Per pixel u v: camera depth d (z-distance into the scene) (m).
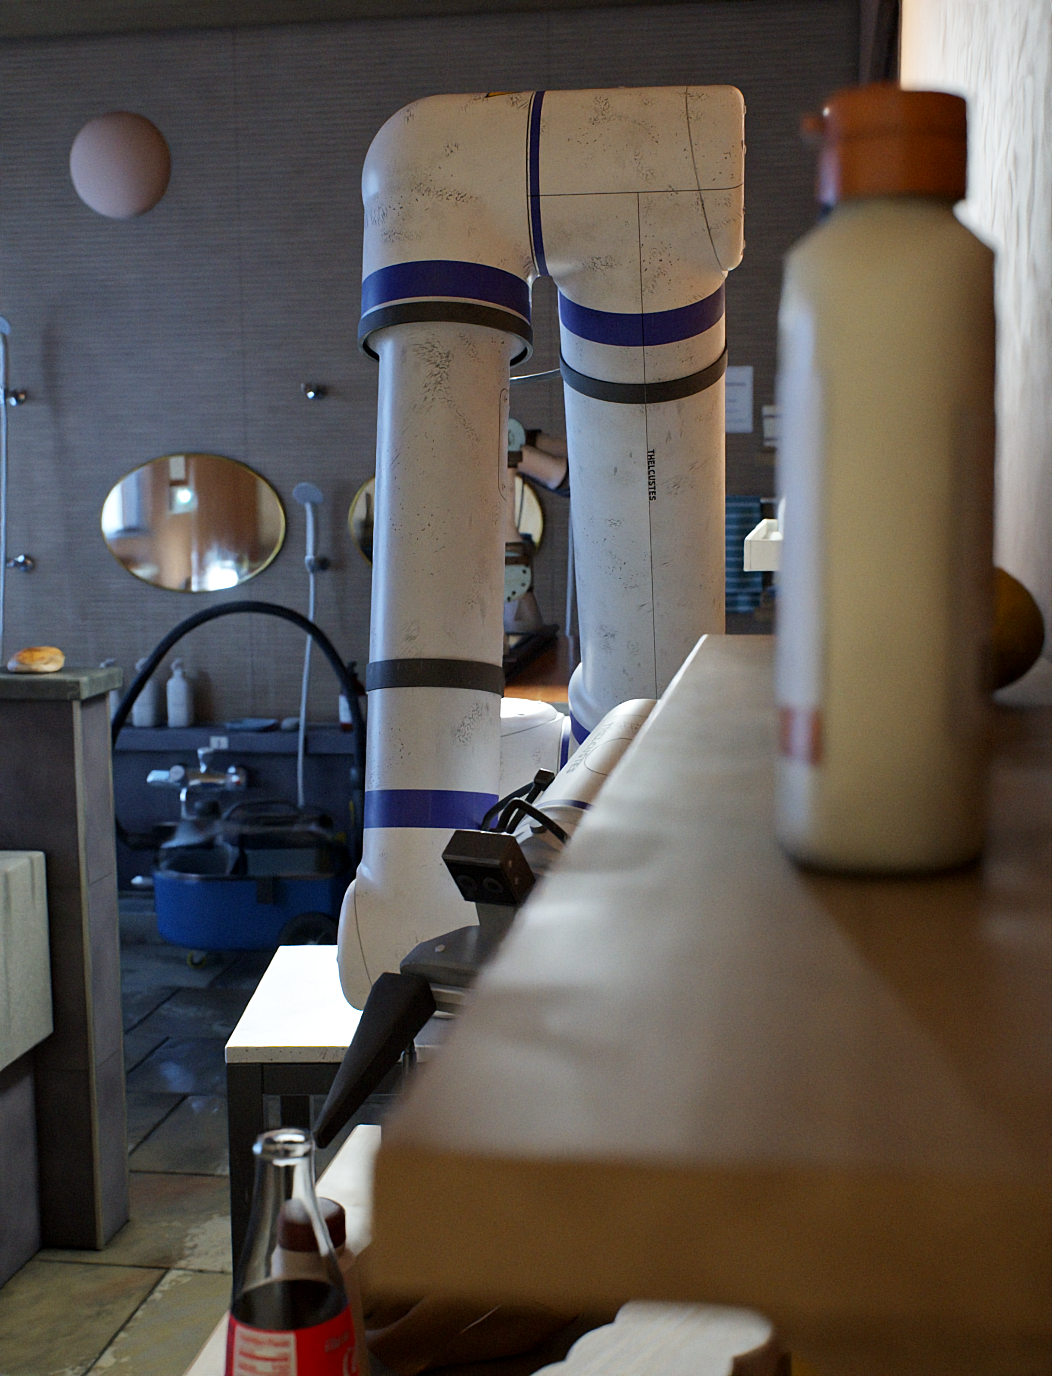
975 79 1.225
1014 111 0.979
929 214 0.359
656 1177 0.213
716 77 4.800
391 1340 0.947
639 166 1.248
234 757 5.133
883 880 0.359
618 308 1.310
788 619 0.366
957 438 0.346
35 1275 2.750
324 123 4.989
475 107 1.277
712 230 1.263
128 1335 2.554
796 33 4.750
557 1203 0.215
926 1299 0.209
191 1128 3.361
